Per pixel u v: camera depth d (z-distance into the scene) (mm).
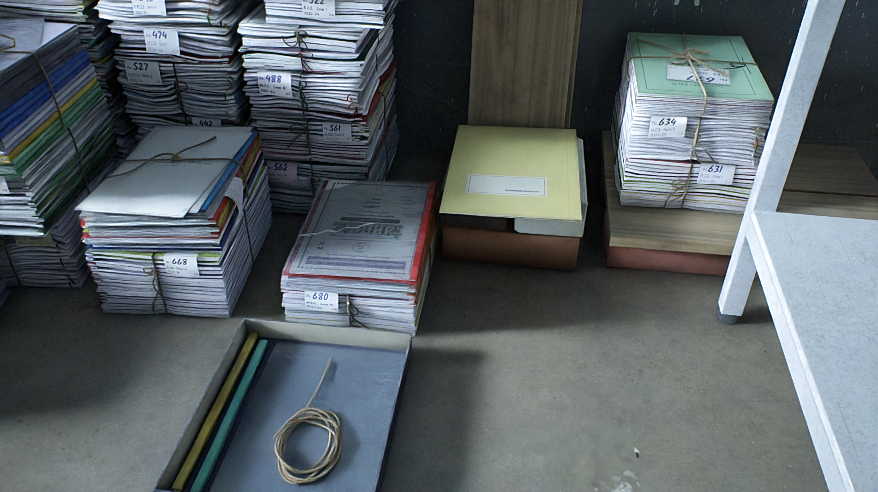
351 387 1137
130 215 1178
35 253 1294
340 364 1177
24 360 1190
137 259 1214
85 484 999
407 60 1642
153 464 1025
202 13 1302
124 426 1079
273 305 1299
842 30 1475
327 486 991
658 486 996
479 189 1324
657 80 1302
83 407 1109
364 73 1345
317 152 1437
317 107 1388
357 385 1140
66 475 1011
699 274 1372
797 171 1486
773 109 1587
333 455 1020
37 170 1205
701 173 1320
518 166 1388
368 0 1259
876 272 1003
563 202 1283
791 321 924
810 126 1597
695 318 1272
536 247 1358
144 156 1318
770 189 1105
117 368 1175
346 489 988
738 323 1262
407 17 1586
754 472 1015
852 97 1548
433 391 1134
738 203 1346
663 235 1304
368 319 1219
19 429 1076
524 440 1058
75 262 1313
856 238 1067
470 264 1396
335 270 1187
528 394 1129
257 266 1391
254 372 1152
